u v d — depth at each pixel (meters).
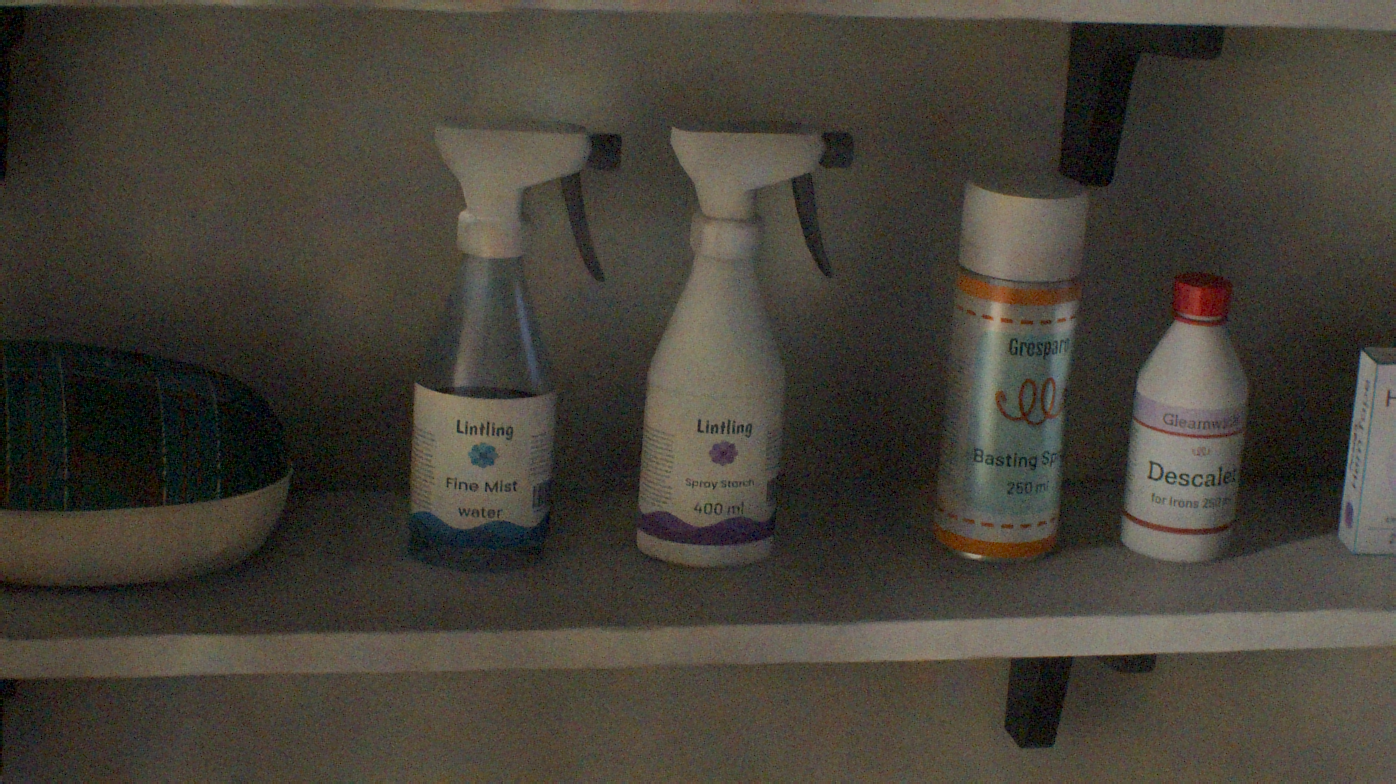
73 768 2.009
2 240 1.911
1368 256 2.085
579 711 2.065
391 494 1.989
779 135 1.860
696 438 1.886
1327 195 2.068
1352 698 2.172
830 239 2.011
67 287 1.926
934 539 1.967
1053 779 2.144
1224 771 2.168
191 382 1.833
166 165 1.918
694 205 1.988
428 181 1.951
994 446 1.925
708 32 1.960
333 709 2.032
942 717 2.116
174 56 1.901
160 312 1.941
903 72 1.990
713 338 1.878
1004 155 2.018
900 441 2.057
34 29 1.880
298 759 2.037
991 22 1.993
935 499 1.967
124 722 2.008
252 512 1.821
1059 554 1.965
